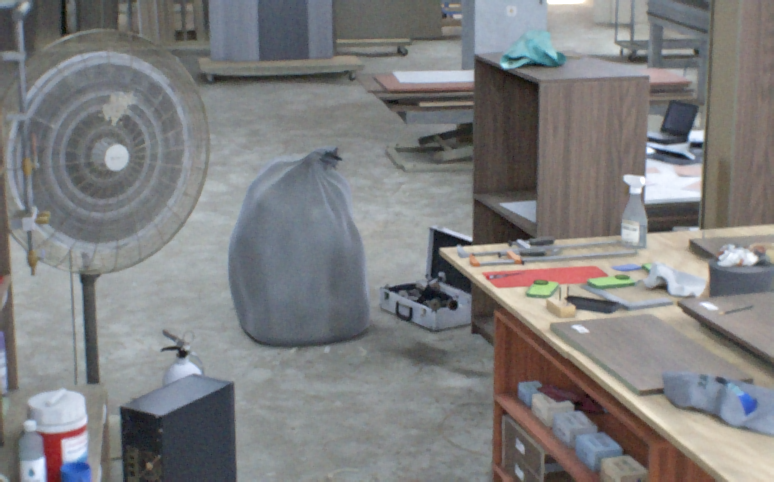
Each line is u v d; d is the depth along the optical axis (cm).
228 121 1238.5
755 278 475.6
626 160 609.8
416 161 1080.1
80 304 740.4
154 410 487.1
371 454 557.9
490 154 677.9
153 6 1697.3
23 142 472.2
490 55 661.6
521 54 623.8
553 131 598.6
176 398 497.7
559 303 476.3
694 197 772.3
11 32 1660.6
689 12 1330.4
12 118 467.9
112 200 529.3
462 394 619.2
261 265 670.3
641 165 612.1
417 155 1101.2
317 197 672.6
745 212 637.7
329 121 1238.4
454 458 554.2
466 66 1407.1
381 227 892.0
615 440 481.9
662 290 502.7
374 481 534.1
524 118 678.2
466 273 527.2
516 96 674.8
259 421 590.0
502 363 521.1
